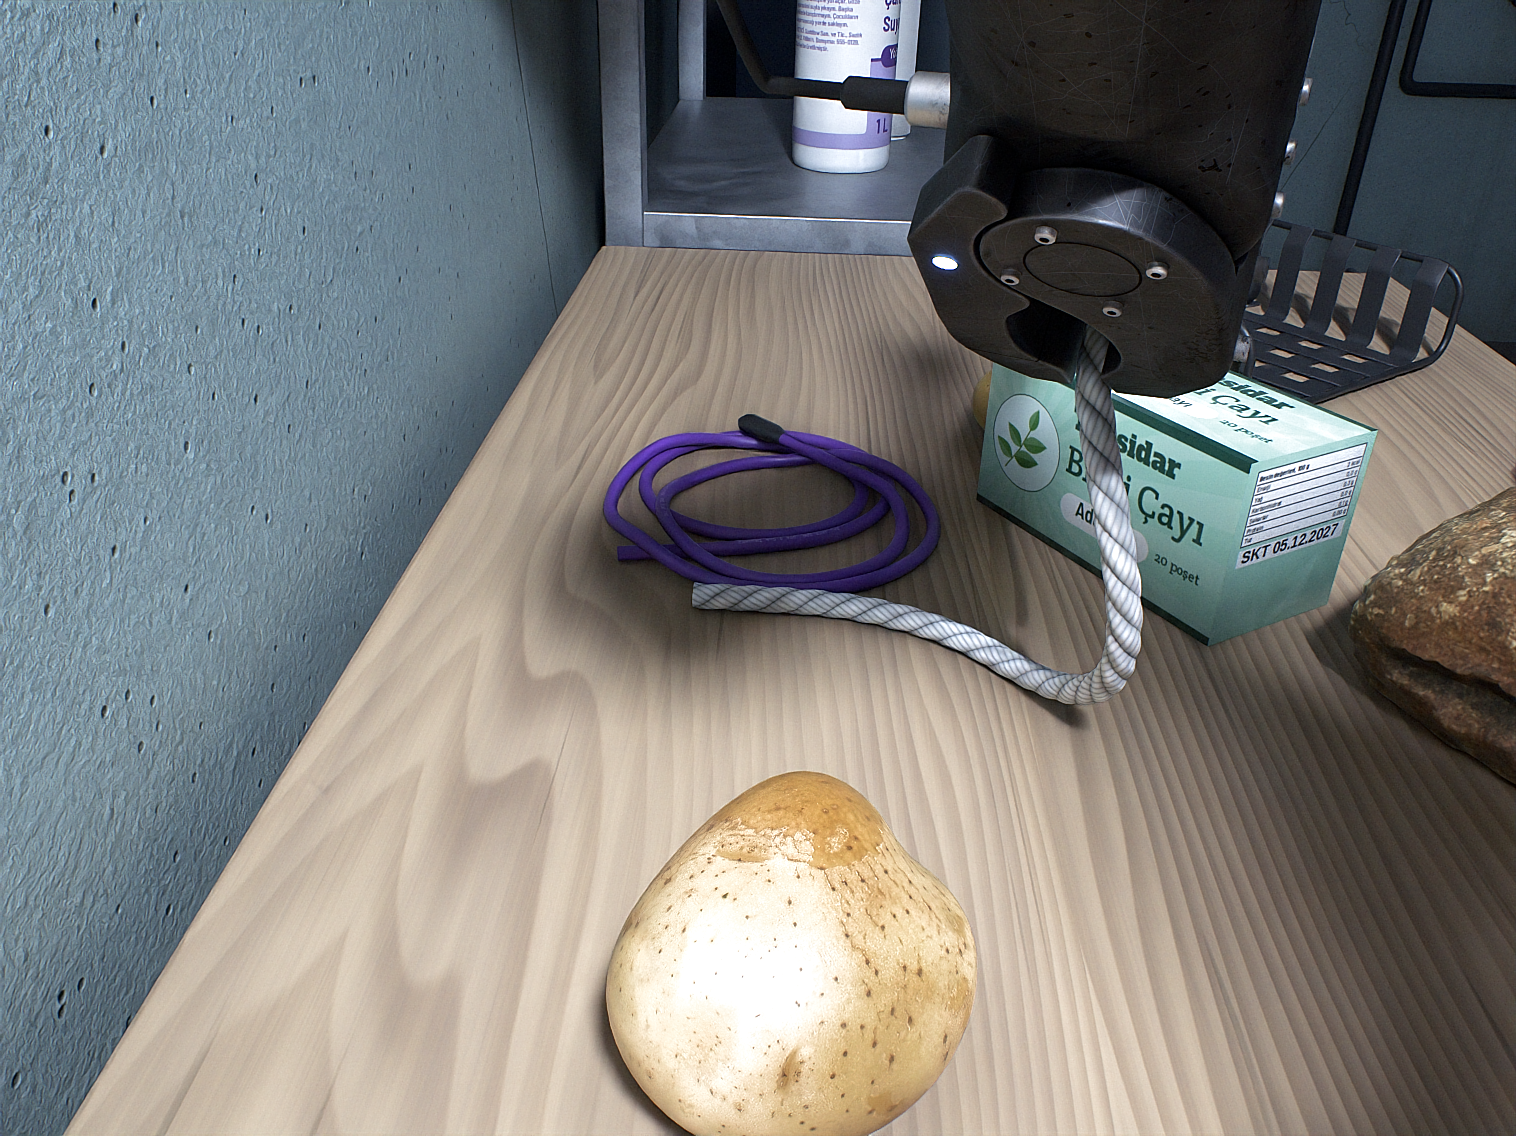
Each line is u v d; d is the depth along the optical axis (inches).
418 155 21.58
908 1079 9.94
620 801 14.51
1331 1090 11.24
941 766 15.22
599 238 40.57
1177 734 15.91
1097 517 13.11
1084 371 13.03
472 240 25.29
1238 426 17.40
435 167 22.59
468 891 13.18
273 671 16.50
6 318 10.66
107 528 12.37
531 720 15.86
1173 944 12.75
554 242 33.43
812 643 17.60
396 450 21.12
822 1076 9.57
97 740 12.36
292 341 16.63
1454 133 117.13
